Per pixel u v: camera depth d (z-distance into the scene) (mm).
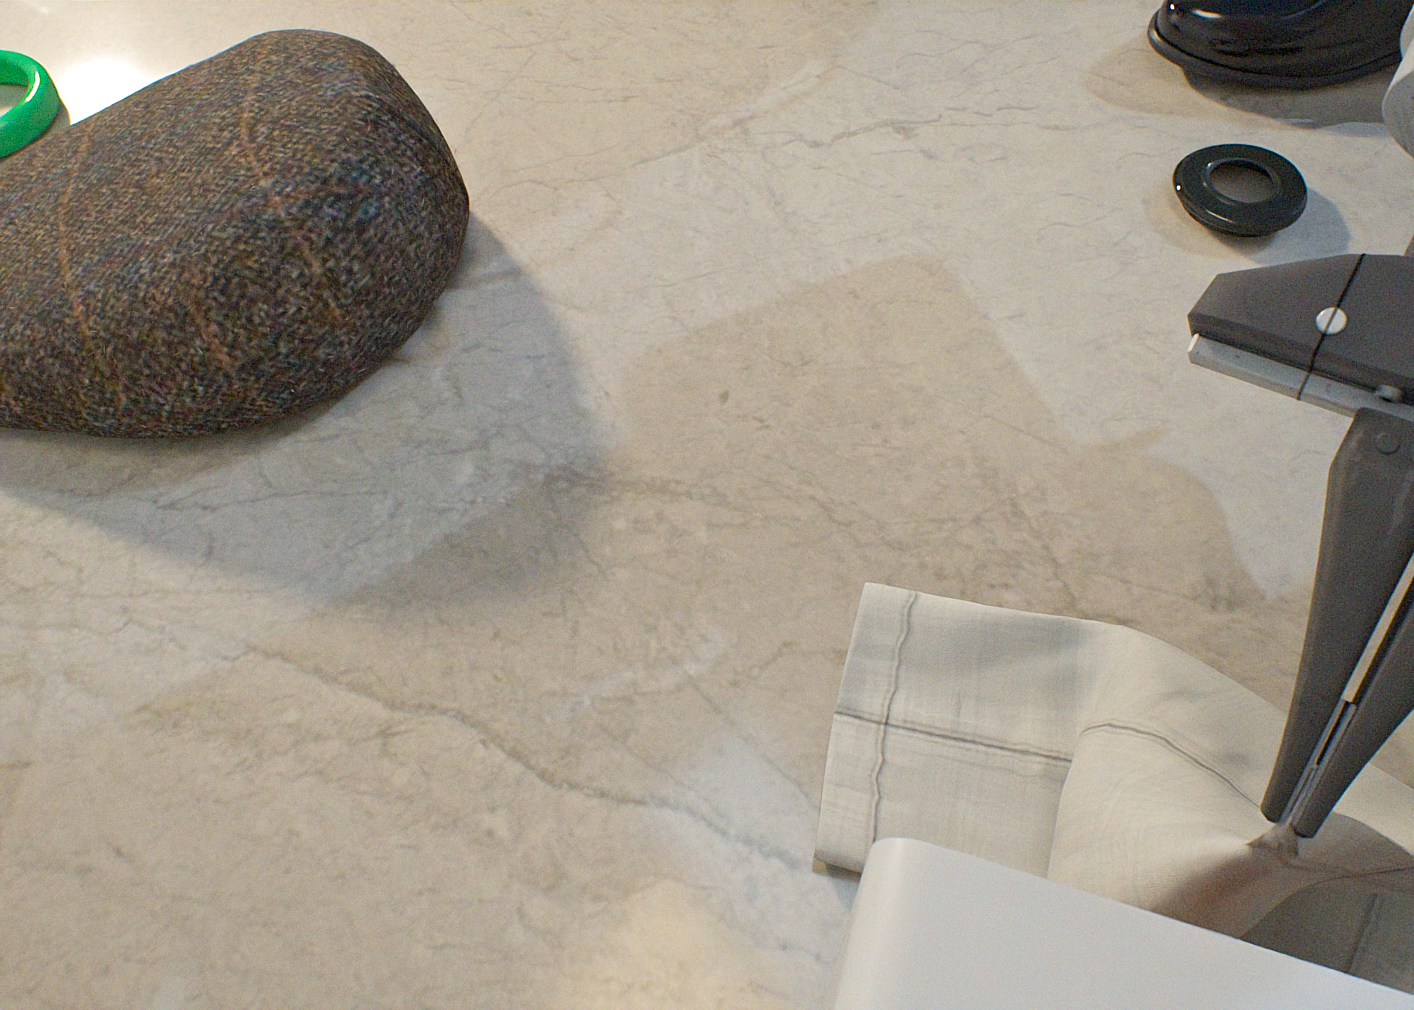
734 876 386
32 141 606
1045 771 401
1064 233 552
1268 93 605
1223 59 592
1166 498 466
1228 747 358
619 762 409
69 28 660
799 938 375
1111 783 339
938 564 451
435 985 370
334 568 457
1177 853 286
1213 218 539
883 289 534
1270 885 280
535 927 379
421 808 402
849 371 507
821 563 453
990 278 536
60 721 423
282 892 387
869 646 425
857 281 537
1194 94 606
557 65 633
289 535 466
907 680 420
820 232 556
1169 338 514
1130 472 474
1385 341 254
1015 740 408
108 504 476
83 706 426
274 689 428
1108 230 552
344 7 667
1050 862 353
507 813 400
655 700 422
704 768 407
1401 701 253
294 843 396
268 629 442
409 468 483
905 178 576
